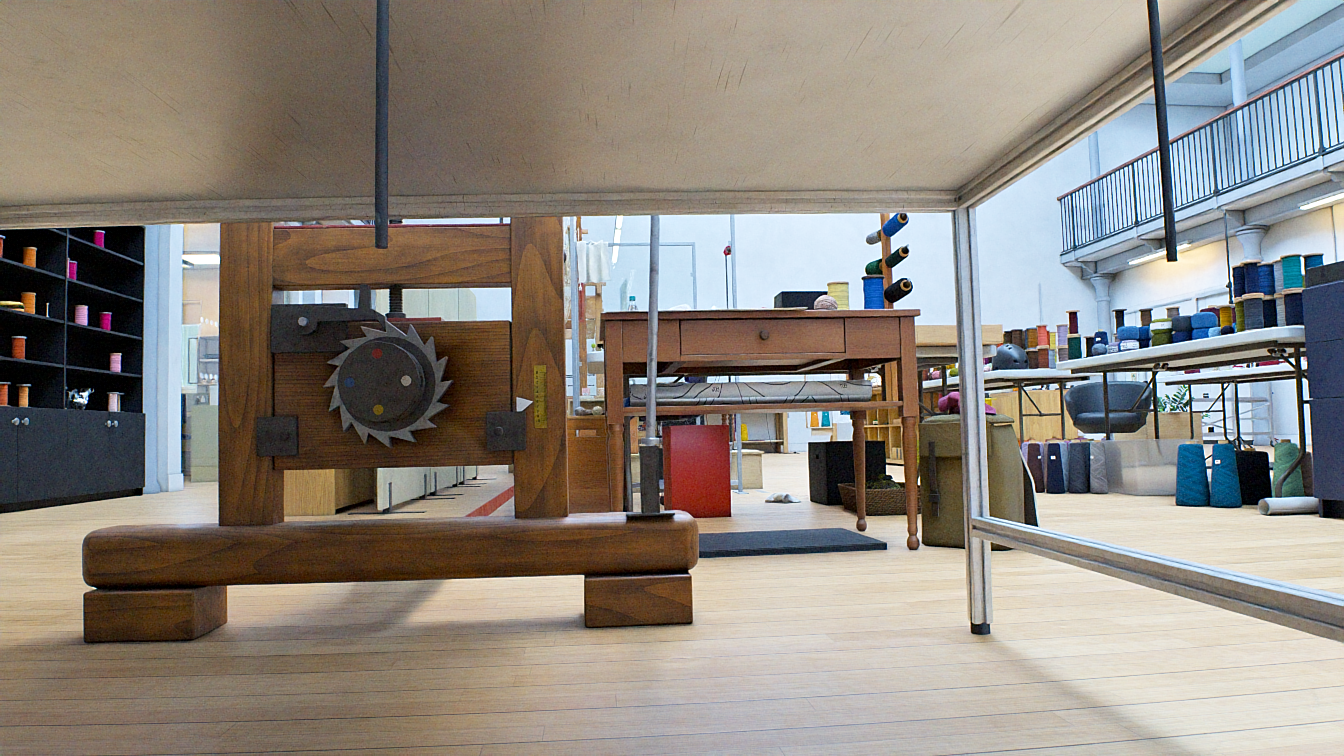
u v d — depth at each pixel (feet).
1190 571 3.212
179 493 22.172
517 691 4.369
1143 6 3.023
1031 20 3.134
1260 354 13.848
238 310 5.854
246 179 4.817
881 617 5.870
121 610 5.532
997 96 3.875
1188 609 5.744
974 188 5.217
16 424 16.457
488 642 5.434
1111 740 3.426
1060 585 6.792
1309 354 10.611
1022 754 3.325
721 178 5.081
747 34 3.222
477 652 5.184
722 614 6.120
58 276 18.187
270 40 3.141
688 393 9.203
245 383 5.831
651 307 6.028
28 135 3.978
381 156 0.922
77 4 2.802
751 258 49.870
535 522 5.873
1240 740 3.347
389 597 7.044
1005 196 51.367
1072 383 51.058
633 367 10.723
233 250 5.873
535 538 5.829
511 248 6.033
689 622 5.835
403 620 6.138
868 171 5.001
